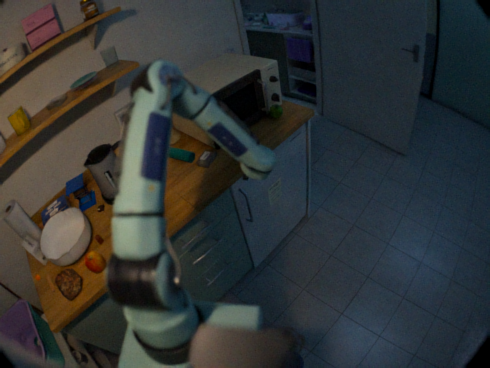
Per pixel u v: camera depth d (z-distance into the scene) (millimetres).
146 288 401
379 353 1126
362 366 1099
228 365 214
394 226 1715
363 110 2287
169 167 1175
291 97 3172
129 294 405
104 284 797
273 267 1706
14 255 988
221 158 1155
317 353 1235
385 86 1939
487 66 1746
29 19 614
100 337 899
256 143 722
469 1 1428
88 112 1092
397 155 2198
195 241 1108
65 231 985
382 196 1925
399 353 1079
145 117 488
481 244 1357
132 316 448
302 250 1755
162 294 410
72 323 762
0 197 862
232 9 1393
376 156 2239
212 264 1278
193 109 595
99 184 1010
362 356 1146
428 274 1380
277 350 218
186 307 483
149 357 493
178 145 1281
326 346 1254
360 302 1400
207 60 1456
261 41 2841
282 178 1416
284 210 1598
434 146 2183
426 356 990
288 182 1484
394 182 1993
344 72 2195
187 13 1214
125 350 507
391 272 1481
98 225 999
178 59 1321
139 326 436
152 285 401
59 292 780
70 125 1047
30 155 938
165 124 507
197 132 1210
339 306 1418
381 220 1779
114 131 1239
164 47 1227
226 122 651
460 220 1569
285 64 2835
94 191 1153
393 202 1861
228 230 1251
